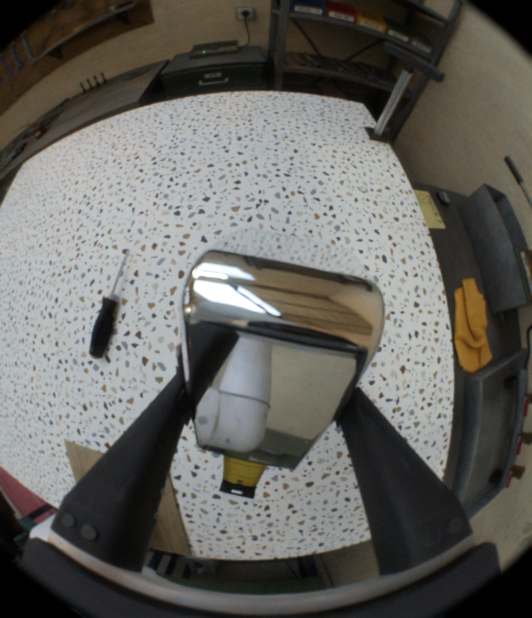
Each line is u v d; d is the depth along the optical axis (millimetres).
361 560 613
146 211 405
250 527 273
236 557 246
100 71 603
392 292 384
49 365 322
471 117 465
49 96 543
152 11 311
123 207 408
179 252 386
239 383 55
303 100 526
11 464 224
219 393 58
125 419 314
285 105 511
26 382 305
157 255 384
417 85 635
